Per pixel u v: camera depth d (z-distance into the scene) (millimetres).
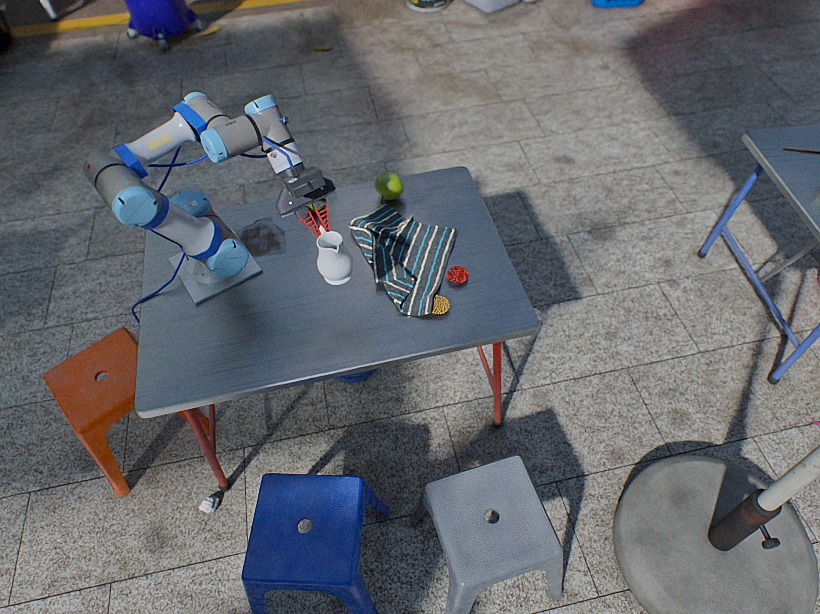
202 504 1592
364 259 1467
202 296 1395
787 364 1728
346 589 1221
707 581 1364
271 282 1429
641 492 1502
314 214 1574
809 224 1516
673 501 1481
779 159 1659
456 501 1307
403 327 1334
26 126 2765
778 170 1630
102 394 1504
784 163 1648
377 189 1559
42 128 2752
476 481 1334
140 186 1043
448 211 1566
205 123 1113
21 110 2849
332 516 1294
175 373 1275
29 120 2795
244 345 1315
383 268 1416
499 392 1585
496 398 1609
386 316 1354
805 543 1415
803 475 1080
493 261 1450
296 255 1482
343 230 1533
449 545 1247
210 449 1470
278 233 1533
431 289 1390
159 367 1286
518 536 1256
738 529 1298
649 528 1444
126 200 1019
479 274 1425
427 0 3294
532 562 1225
